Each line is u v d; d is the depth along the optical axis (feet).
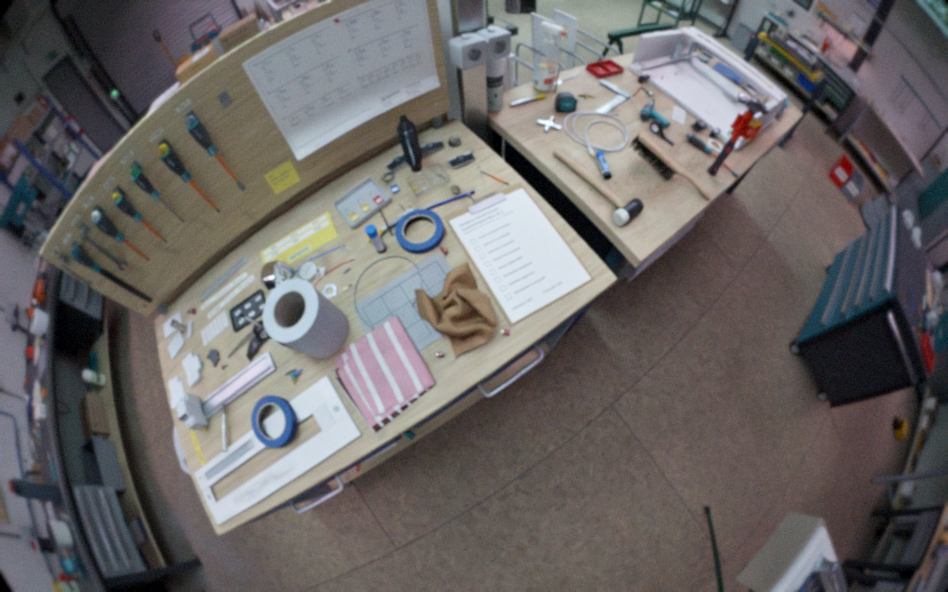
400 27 1.923
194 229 2.111
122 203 1.349
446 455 4.603
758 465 4.115
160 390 4.950
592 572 3.770
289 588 3.626
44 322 2.425
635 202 2.635
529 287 2.418
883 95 4.462
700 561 3.594
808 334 4.189
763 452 4.191
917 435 2.735
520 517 4.207
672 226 2.678
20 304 2.388
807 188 6.470
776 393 4.568
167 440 4.545
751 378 4.733
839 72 5.390
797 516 1.968
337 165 2.688
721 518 3.854
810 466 3.885
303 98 1.960
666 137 3.123
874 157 6.459
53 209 3.438
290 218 2.776
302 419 2.072
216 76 1.380
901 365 2.156
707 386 4.764
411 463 4.564
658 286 5.480
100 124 7.181
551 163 2.965
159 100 4.850
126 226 1.562
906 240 2.472
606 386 4.892
